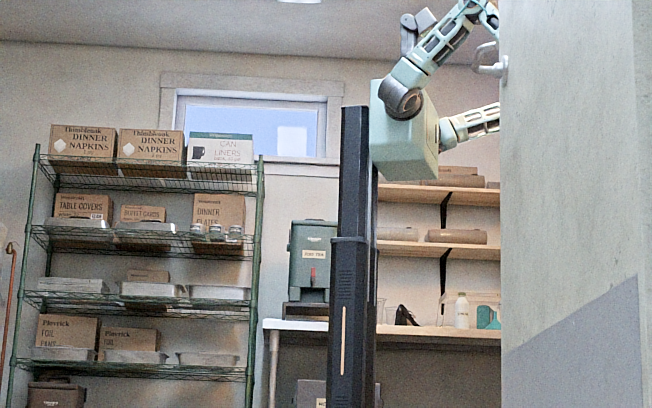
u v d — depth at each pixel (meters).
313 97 6.050
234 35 5.831
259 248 5.736
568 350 1.463
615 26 1.289
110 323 5.637
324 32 5.746
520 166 1.884
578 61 1.474
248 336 5.111
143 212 5.604
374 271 3.357
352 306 3.189
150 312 5.662
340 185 3.333
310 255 5.235
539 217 1.700
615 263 1.249
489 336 5.003
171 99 5.968
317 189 5.882
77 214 5.583
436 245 5.520
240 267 5.748
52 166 5.506
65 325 5.424
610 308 1.259
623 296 1.207
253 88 6.003
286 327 4.972
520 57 1.925
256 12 5.527
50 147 5.399
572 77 1.507
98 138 5.430
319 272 5.216
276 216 5.831
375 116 3.278
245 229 5.804
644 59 1.207
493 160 5.973
